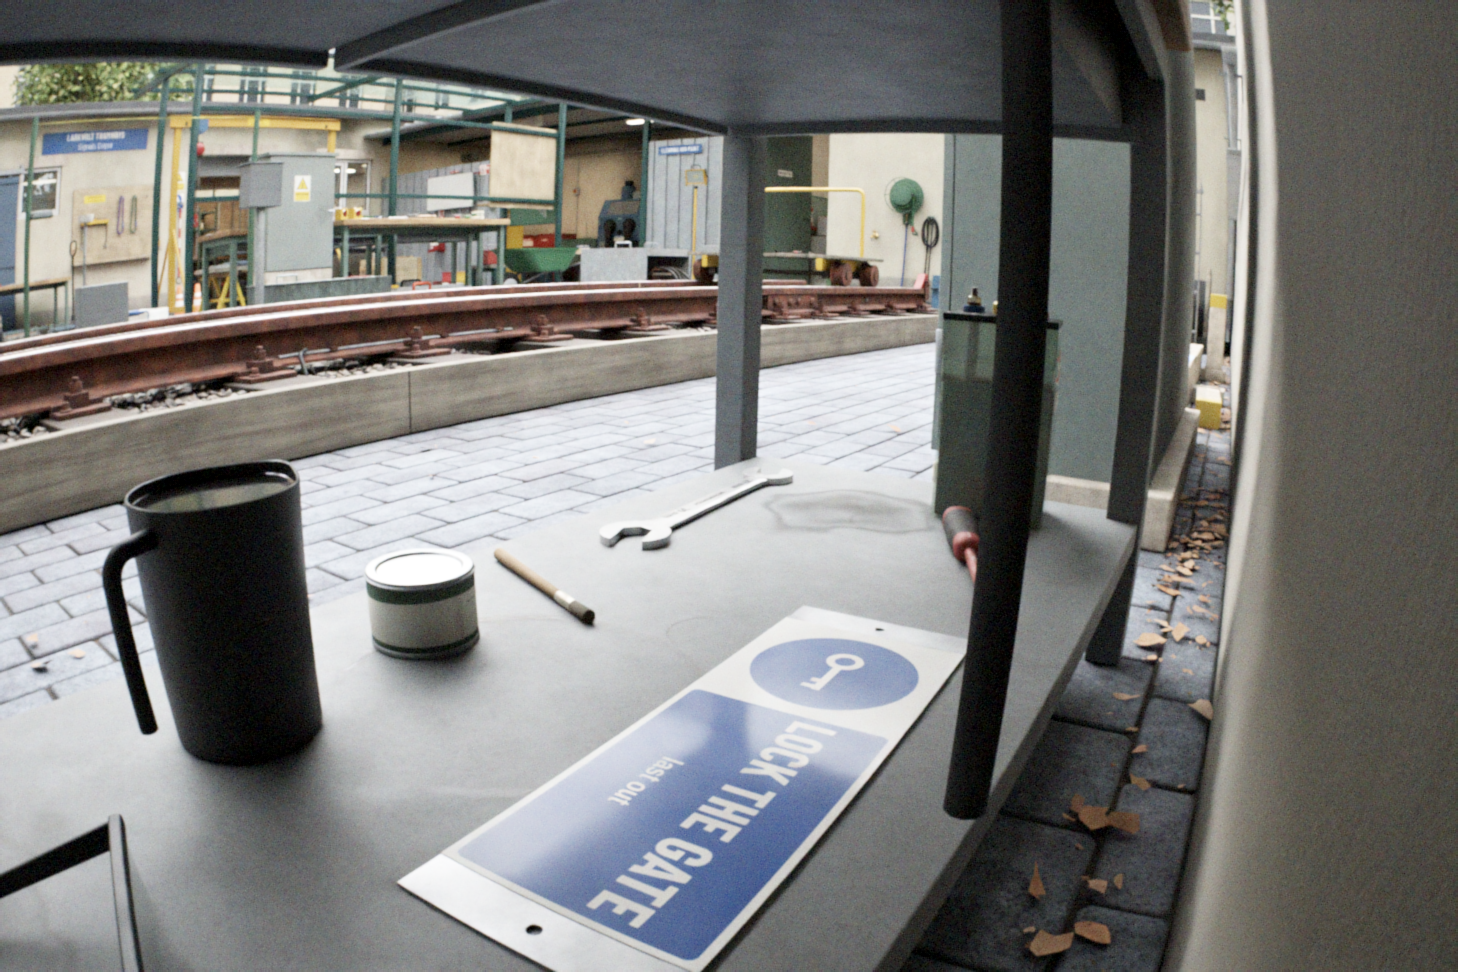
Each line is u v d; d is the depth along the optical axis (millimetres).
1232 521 1482
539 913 347
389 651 587
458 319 2959
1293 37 467
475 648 613
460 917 338
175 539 387
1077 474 1559
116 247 9036
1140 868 641
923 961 554
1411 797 116
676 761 479
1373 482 210
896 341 5204
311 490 1718
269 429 1909
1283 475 527
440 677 565
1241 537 1025
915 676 590
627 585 750
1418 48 139
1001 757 489
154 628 408
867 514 986
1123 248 1428
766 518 959
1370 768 152
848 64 722
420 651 586
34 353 1627
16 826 321
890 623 686
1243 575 837
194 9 416
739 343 1198
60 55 396
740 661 608
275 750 440
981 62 667
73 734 422
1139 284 919
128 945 219
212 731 419
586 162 14597
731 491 1032
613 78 802
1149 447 953
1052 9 544
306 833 381
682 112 1008
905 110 930
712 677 583
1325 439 330
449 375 2396
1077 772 795
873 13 554
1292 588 379
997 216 1532
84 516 1460
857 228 8936
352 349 2563
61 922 269
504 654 606
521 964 316
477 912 342
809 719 530
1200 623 1153
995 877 644
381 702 523
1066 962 538
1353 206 266
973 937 575
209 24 455
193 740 423
